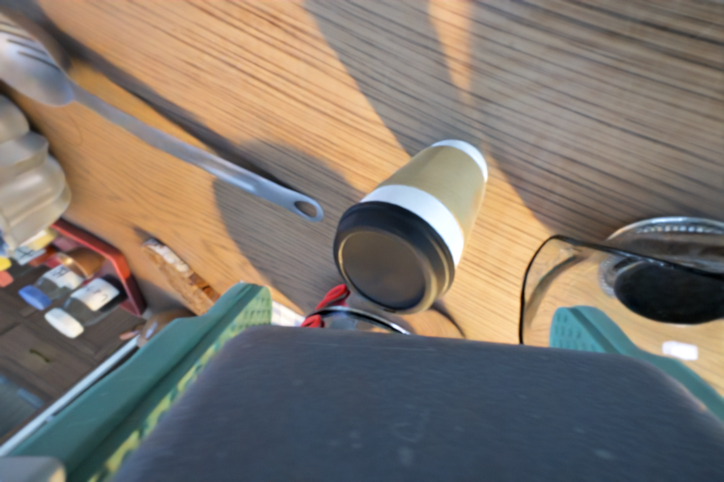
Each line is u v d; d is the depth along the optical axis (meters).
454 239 0.192
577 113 0.213
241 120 0.334
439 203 0.194
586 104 0.209
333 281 0.416
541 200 0.250
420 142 0.265
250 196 0.393
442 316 0.356
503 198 0.261
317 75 0.273
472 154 0.240
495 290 0.314
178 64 0.331
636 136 0.208
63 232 0.638
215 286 0.562
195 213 0.464
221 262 0.509
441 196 0.196
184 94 0.349
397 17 0.227
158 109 0.378
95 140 0.465
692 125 0.197
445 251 0.182
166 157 0.421
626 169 0.219
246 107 0.323
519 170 0.245
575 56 0.200
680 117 0.197
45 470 0.058
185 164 0.412
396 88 0.251
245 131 0.340
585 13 0.189
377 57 0.245
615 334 0.102
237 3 0.271
